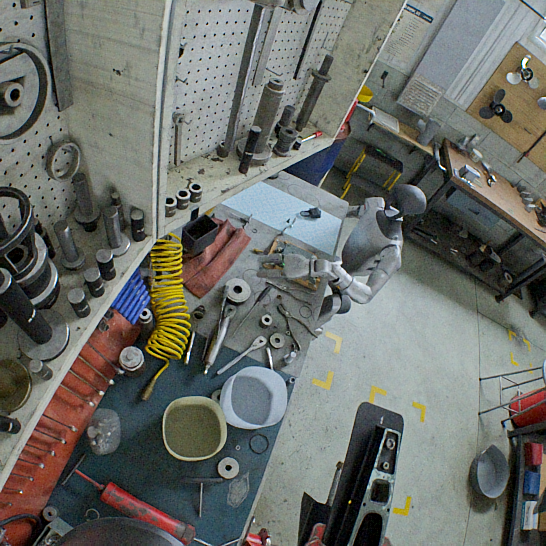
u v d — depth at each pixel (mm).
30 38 288
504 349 2581
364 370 2075
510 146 2332
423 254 2919
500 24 1637
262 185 1426
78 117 435
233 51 585
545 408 1867
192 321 996
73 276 529
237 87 606
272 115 718
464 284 2882
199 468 765
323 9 658
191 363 921
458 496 1707
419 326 2420
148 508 637
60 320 465
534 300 3192
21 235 327
